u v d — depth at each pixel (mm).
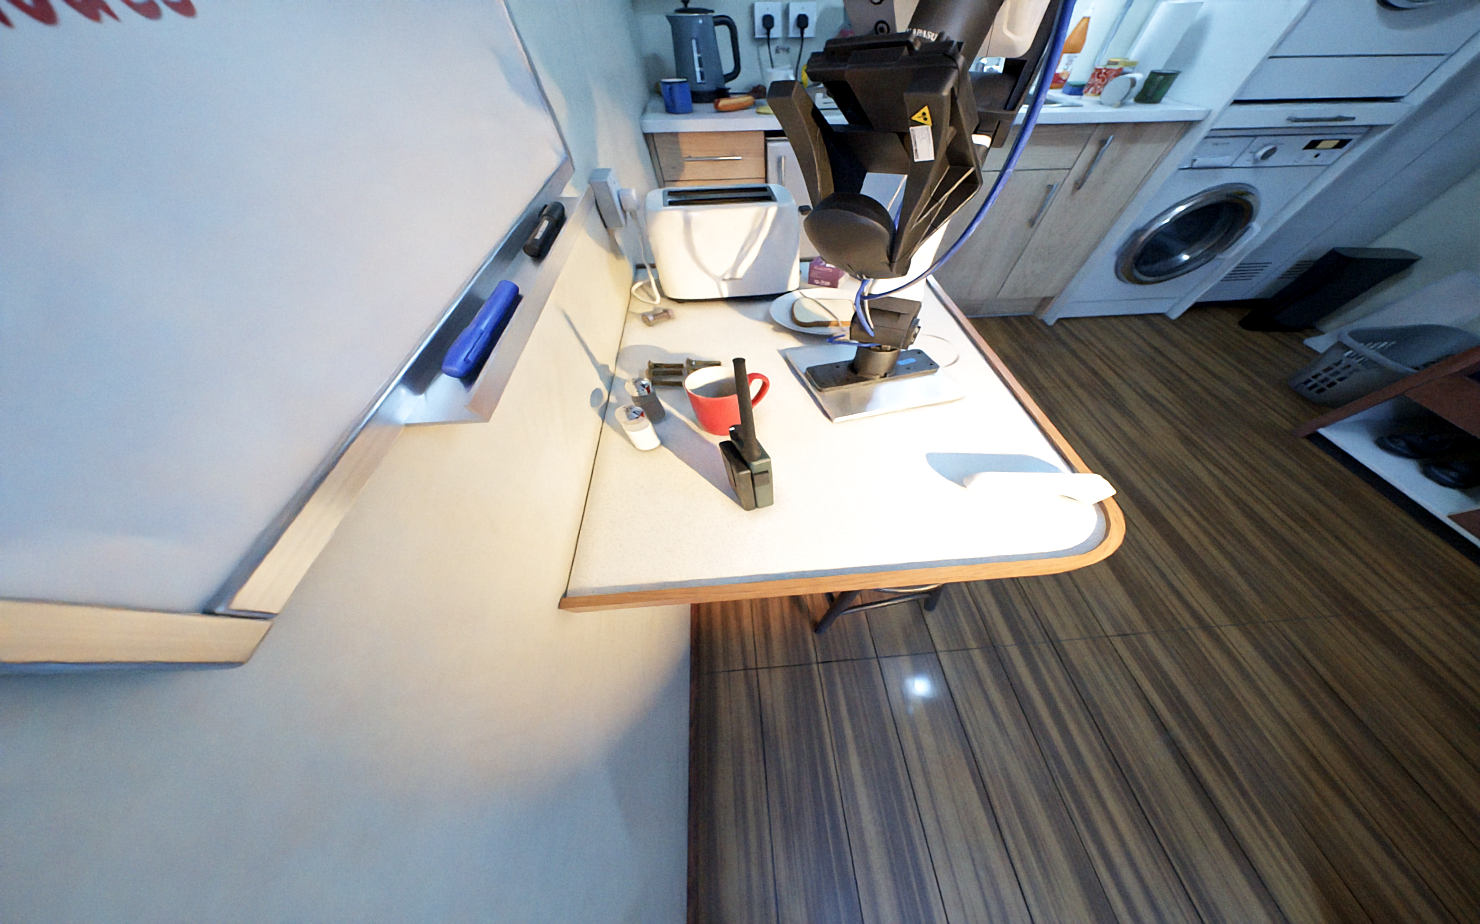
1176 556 1184
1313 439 1471
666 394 614
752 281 753
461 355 246
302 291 186
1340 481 1361
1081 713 929
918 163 223
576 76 649
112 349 128
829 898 742
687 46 1204
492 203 348
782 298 769
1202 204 1487
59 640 109
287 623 176
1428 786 843
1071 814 816
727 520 469
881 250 269
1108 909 732
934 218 276
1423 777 852
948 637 1038
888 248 272
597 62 783
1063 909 732
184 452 141
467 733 267
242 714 158
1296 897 741
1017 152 254
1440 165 1481
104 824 123
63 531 115
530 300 295
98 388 124
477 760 273
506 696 309
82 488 119
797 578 423
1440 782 847
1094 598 1103
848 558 437
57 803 116
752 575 425
